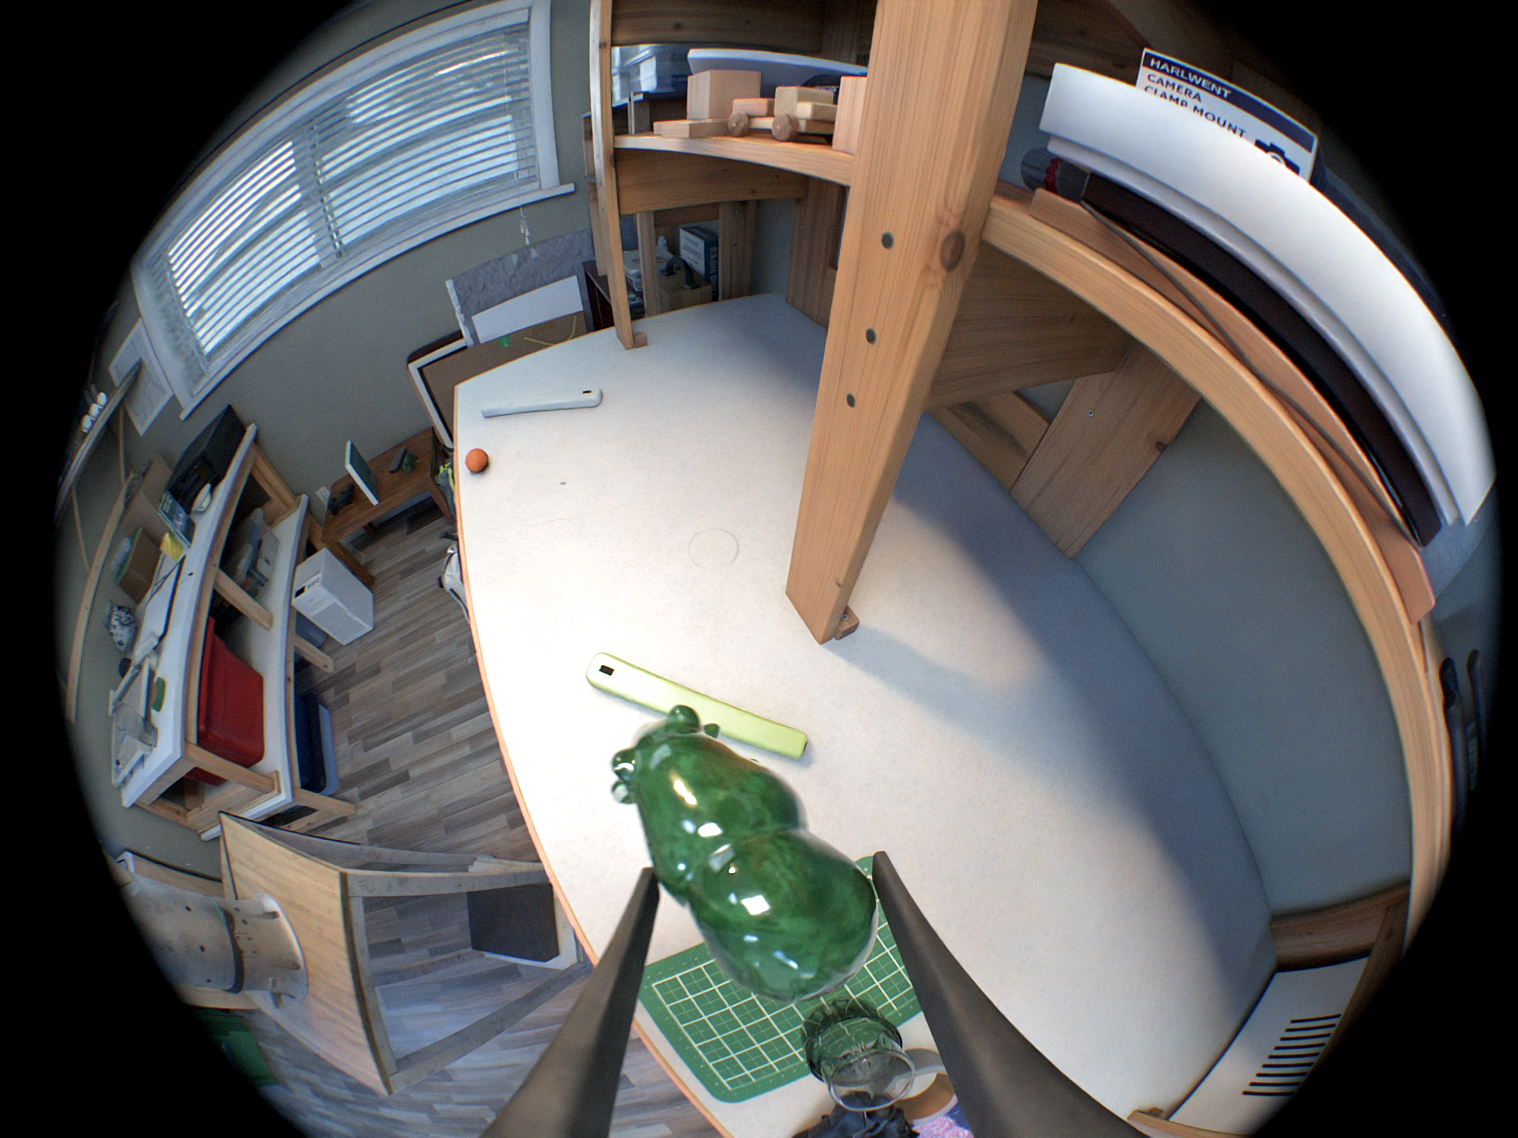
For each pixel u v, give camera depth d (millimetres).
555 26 463
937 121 104
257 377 767
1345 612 197
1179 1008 222
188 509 585
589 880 337
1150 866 347
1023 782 411
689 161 519
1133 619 510
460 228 993
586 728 415
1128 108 56
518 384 705
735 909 75
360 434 1332
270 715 785
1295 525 248
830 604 408
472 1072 599
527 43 501
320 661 1212
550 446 616
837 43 347
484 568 499
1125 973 276
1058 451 513
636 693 417
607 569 512
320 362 974
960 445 678
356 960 220
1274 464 79
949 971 57
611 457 608
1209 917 290
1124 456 424
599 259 1206
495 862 972
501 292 1277
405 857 669
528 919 820
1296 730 272
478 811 1150
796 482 602
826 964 74
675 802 90
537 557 513
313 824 908
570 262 1367
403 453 1412
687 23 273
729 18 282
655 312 944
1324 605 226
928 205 137
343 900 250
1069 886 346
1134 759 422
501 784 1211
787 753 401
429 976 786
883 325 200
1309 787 242
